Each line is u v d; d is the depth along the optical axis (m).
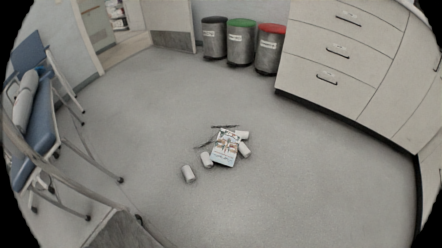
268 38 1.045
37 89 0.458
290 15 0.640
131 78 1.352
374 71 0.538
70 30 0.905
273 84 1.203
